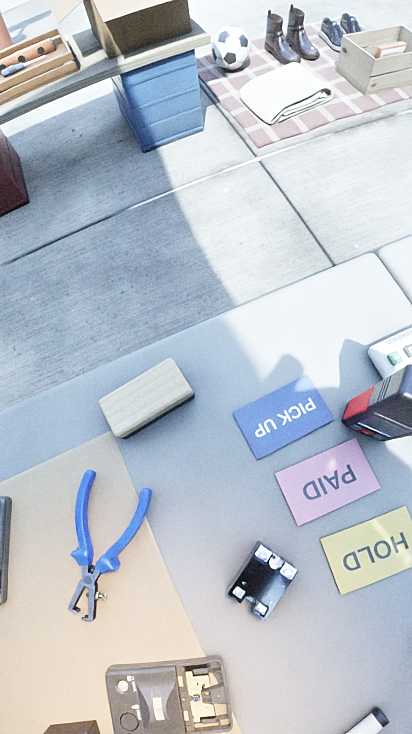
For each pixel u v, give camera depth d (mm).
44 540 360
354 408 329
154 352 416
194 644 316
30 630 332
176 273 1311
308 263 1268
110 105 1692
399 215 1298
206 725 290
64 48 1201
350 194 1351
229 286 1270
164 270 1321
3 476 388
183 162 1493
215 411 387
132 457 380
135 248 1368
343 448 358
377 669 291
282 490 352
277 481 357
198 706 293
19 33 2168
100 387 409
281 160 1442
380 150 1415
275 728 283
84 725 290
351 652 299
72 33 2043
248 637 314
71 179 1537
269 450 366
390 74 1441
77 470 381
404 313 400
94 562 349
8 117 1128
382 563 320
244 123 1526
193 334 418
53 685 312
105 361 1228
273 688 296
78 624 331
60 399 410
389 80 1474
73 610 322
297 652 305
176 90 1313
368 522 333
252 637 313
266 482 358
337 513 341
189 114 1439
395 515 332
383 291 411
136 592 336
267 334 409
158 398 363
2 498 366
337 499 343
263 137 1484
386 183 1353
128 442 386
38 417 406
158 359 413
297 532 340
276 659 305
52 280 1363
